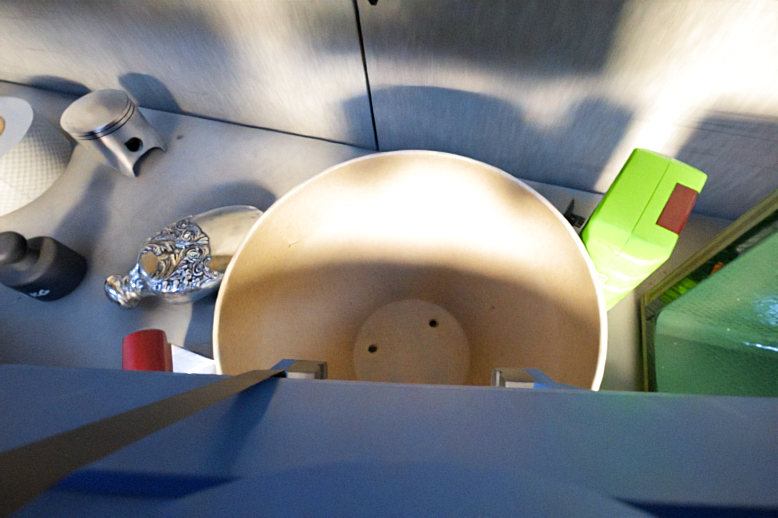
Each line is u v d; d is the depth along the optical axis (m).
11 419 0.052
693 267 0.221
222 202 0.370
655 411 0.061
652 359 0.237
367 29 0.284
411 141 0.370
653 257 0.164
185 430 0.051
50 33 0.408
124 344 0.224
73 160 0.421
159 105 0.456
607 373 0.260
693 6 0.207
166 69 0.396
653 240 0.166
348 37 0.294
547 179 0.353
